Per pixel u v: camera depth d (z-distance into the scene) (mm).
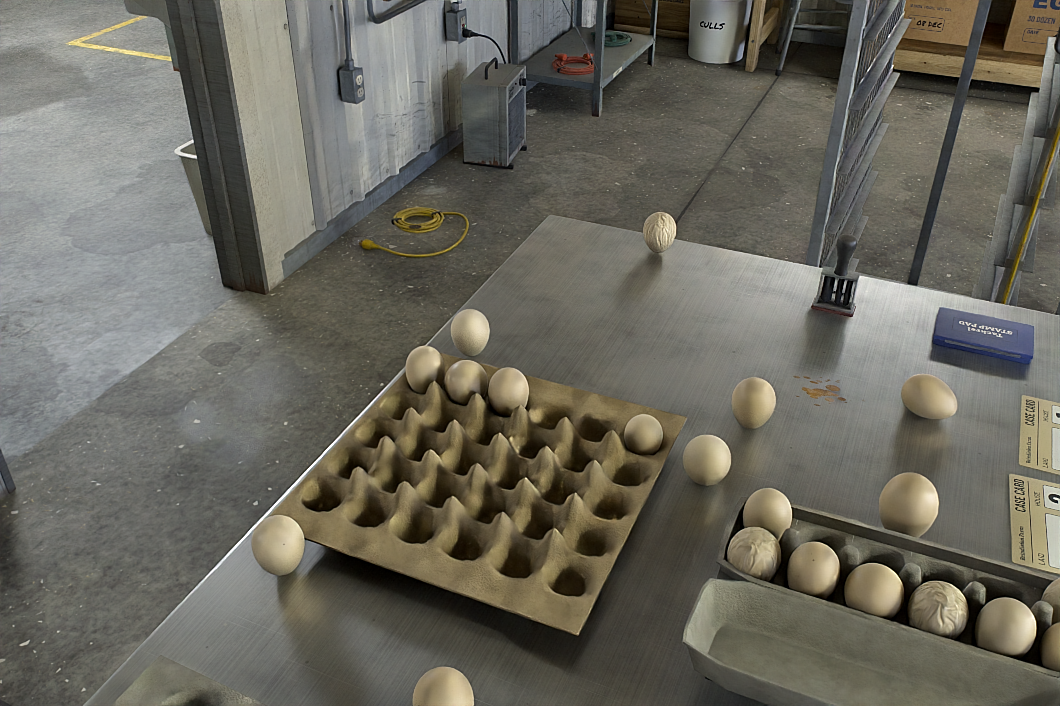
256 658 766
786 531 808
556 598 785
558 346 1126
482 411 978
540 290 1231
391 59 3279
